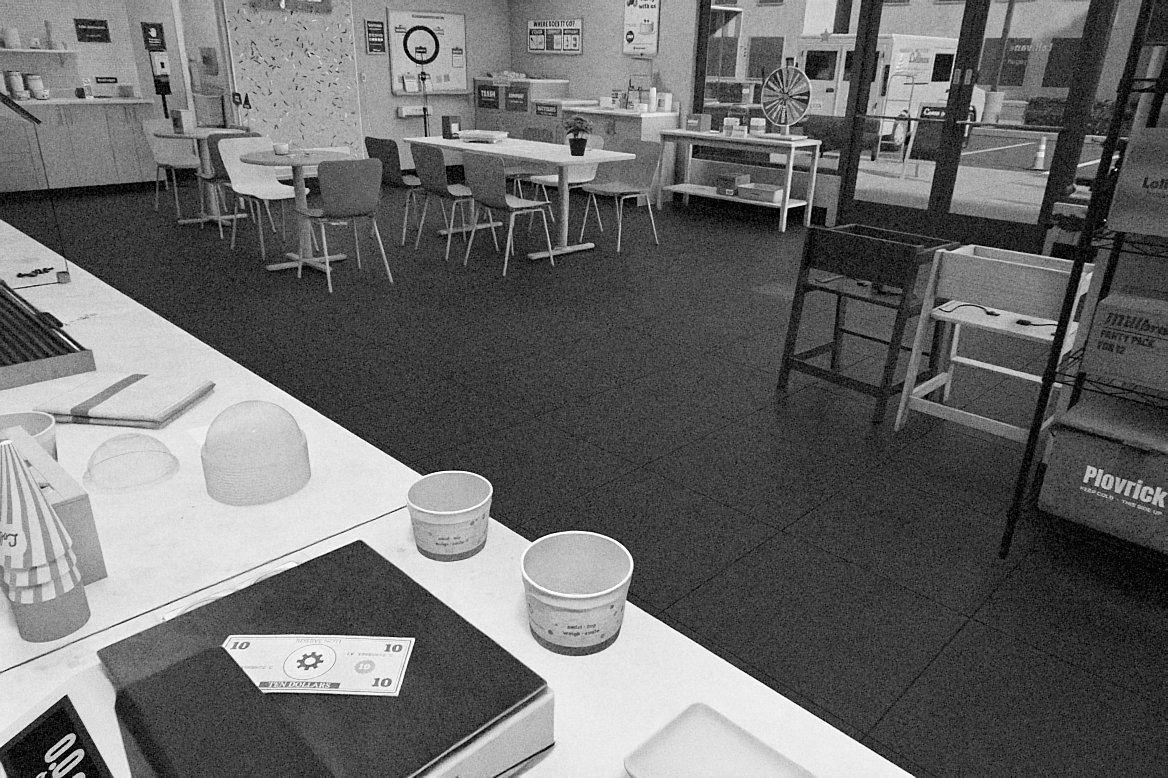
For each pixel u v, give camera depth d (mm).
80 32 8096
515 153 5836
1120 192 2142
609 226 7280
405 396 3566
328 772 215
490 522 1002
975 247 3352
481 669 651
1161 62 2252
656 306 4955
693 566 2417
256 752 219
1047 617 2234
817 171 7523
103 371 1439
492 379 3777
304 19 8015
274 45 7883
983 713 1897
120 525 978
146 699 236
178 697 237
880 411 3399
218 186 7334
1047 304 2910
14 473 738
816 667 2026
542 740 653
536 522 2626
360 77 8618
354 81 8560
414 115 9016
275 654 660
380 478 1100
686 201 8400
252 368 3838
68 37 8042
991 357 4220
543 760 666
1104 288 2438
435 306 4849
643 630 820
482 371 3869
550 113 8856
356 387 3649
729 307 4970
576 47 9109
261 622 699
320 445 1188
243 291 5053
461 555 922
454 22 9212
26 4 7742
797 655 2066
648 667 770
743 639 2118
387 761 565
